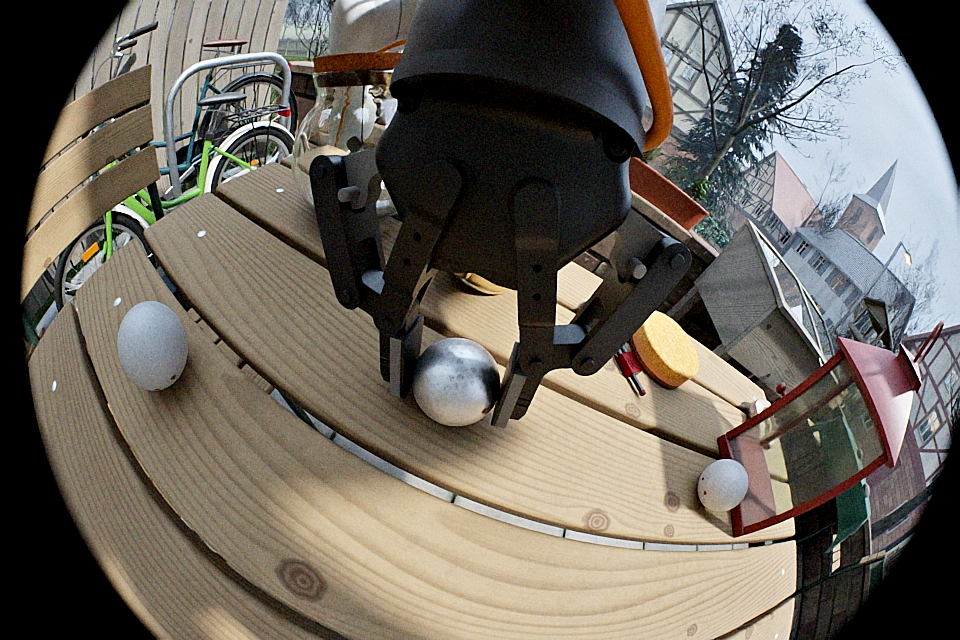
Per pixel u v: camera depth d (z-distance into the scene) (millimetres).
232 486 67
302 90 1147
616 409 187
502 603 78
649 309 85
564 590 89
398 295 95
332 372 127
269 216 175
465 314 192
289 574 56
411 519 96
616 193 71
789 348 724
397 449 116
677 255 74
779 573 94
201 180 588
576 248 81
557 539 109
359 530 83
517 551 100
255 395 99
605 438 164
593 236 79
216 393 88
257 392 100
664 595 90
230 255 137
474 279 189
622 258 86
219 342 317
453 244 85
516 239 74
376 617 58
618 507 131
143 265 91
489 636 64
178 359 71
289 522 72
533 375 103
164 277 114
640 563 106
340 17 161
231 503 62
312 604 51
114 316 61
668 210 1128
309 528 74
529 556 99
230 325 112
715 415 228
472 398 111
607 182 71
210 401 84
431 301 187
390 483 103
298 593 51
